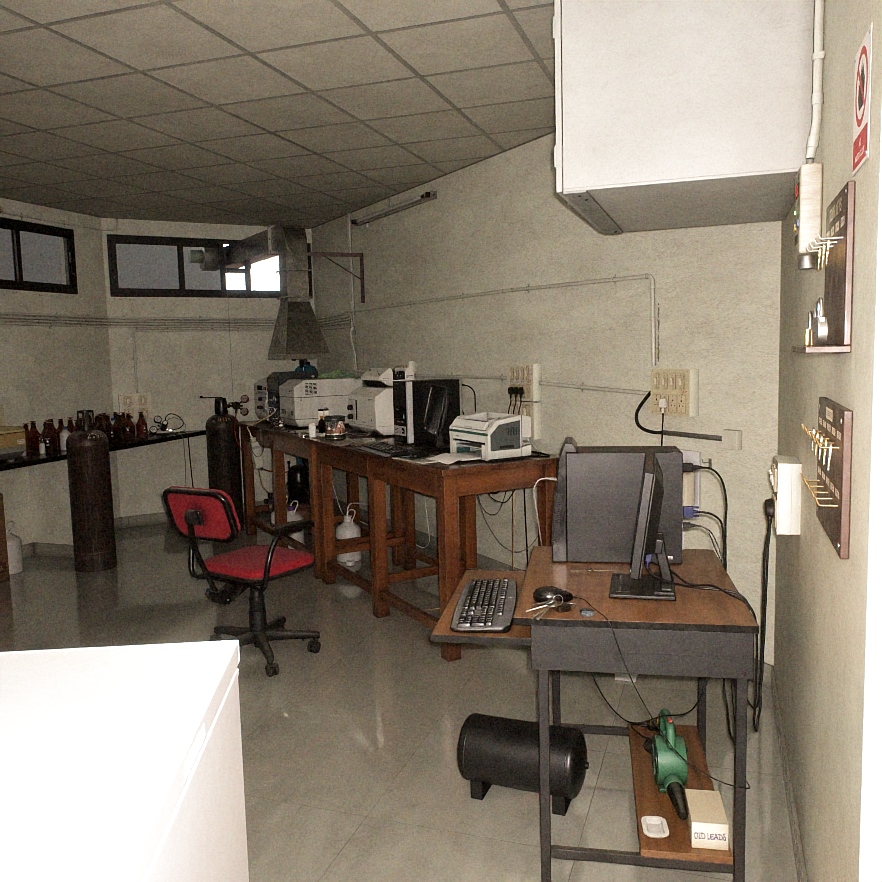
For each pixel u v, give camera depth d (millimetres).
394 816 2502
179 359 6953
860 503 1314
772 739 2924
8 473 5737
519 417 3840
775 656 3236
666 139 2192
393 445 4316
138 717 1291
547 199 4401
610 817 2467
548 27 2897
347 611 4491
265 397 6197
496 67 3296
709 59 2137
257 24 2804
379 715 3199
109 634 4217
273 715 3223
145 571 5439
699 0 2129
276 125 4051
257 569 3618
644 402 3829
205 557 5775
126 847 949
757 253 3257
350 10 2710
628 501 2509
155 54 3057
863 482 1289
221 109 3759
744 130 2128
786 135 2097
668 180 2203
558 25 2252
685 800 2214
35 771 1130
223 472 6517
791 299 2659
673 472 2478
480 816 2490
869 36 1255
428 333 5663
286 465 7496
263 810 2554
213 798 1365
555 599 2119
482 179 4936
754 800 2539
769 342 3239
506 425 3805
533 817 2478
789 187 2317
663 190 2313
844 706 1459
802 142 2087
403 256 5903
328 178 5315
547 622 2041
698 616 2027
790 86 2082
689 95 2162
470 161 4936
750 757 2802
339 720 3164
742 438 3388
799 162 2094
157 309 6833
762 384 3282
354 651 3889
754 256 3271
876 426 1217
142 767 1133
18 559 5475
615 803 2542
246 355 7234
